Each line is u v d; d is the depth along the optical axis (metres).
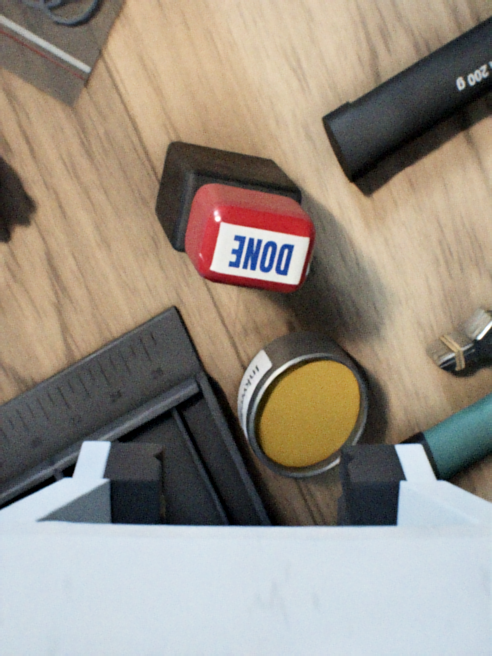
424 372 0.484
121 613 0.112
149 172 0.411
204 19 0.394
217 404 0.448
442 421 0.490
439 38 0.423
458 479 0.515
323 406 0.454
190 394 0.442
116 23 0.385
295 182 0.430
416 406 0.490
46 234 0.409
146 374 0.441
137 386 0.442
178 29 0.393
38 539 0.126
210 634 0.109
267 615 0.113
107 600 0.115
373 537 0.129
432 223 0.455
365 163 0.416
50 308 0.421
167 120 0.405
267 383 0.436
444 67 0.411
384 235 0.451
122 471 0.168
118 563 0.122
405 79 0.411
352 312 0.461
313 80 0.415
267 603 0.115
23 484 0.437
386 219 0.448
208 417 0.457
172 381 0.446
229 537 0.129
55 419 0.437
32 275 0.414
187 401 0.451
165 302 0.434
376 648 0.107
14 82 0.383
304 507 0.494
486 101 0.440
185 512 0.473
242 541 0.128
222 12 0.395
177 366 0.444
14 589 0.116
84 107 0.394
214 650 0.106
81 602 0.114
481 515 0.152
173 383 0.446
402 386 0.483
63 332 0.427
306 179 0.431
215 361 0.451
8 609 0.112
